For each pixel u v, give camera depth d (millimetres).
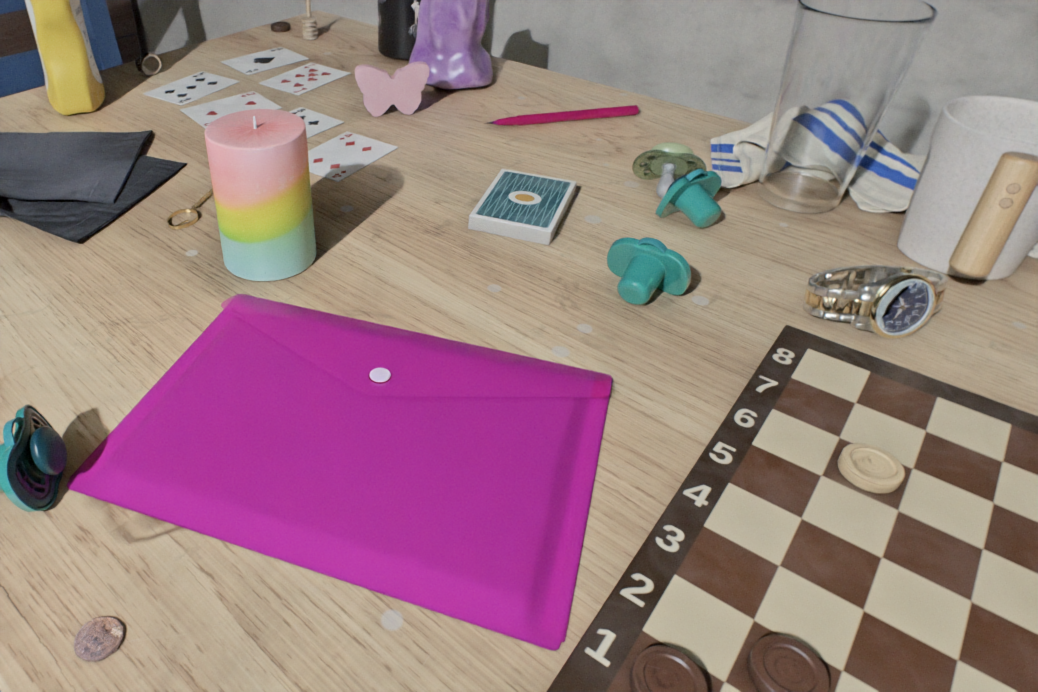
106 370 449
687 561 327
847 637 298
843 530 339
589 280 517
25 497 351
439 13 777
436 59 800
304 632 312
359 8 1237
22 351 465
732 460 373
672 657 286
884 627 301
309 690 292
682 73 910
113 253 556
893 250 542
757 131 668
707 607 309
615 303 495
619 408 415
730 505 351
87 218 593
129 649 307
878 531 338
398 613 318
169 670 300
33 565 340
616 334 468
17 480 348
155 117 769
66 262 547
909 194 589
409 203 611
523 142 703
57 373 447
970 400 405
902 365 441
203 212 604
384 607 320
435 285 515
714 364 444
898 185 601
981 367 438
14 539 352
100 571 337
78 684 296
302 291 512
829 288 495
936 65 732
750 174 617
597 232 569
